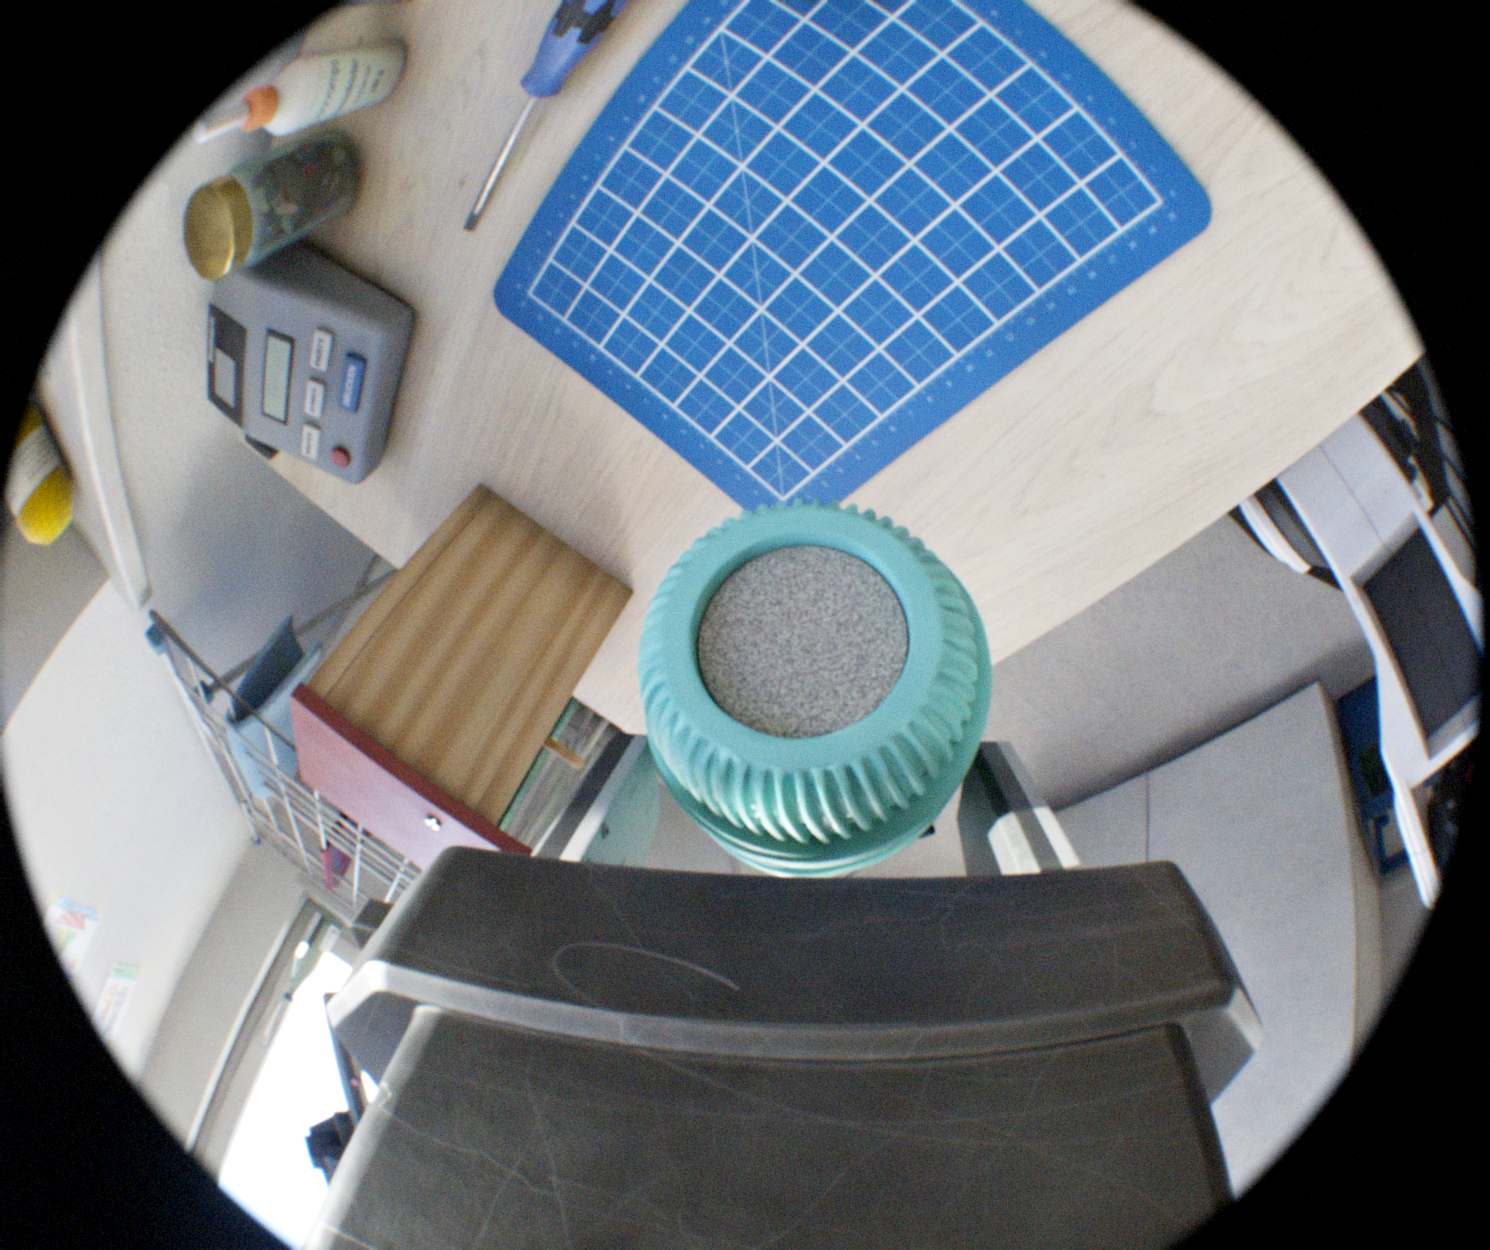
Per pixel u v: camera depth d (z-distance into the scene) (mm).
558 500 428
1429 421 508
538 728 386
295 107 182
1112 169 189
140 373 316
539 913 68
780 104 218
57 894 420
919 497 343
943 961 60
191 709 601
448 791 340
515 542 433
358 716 329
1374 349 174
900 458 331
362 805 383
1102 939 59
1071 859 89
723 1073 52
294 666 668
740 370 322
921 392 299
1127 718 1380
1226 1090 701
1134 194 193
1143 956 56
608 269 301
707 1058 54
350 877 1471
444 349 366
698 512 399
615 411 366
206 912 1140
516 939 64
